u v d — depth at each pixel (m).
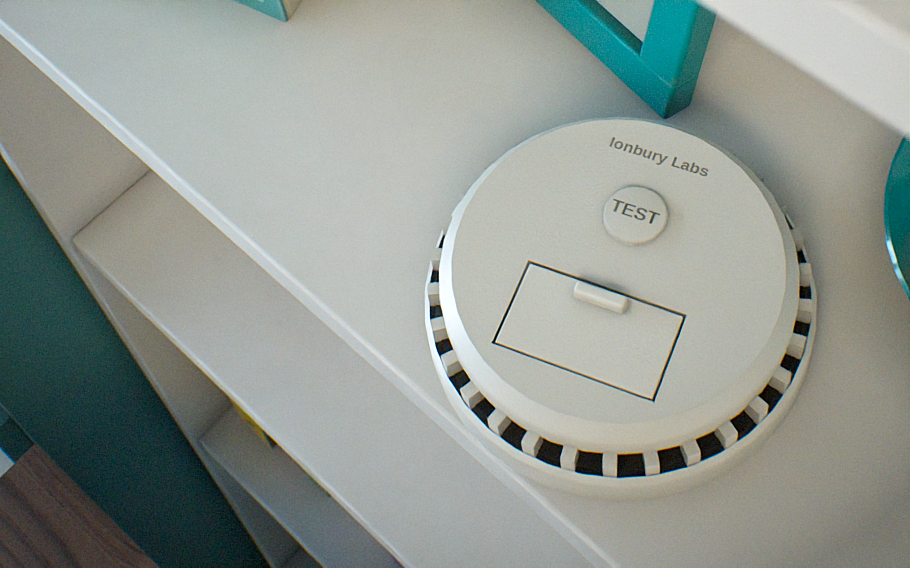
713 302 0.507
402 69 0.618
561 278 0.517
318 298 0.562
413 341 0.548
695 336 0.501
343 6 0.640
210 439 1.258
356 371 0.913
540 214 0.532
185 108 0.616
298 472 1.236
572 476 0.500
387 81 0.616
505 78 0.612
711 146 0.542
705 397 0.488
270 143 0.603
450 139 0.597
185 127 0.610
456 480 0.870
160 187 0.999
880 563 0.491
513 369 0.499
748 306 0.506
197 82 0.623
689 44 0.561
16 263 1.022
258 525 1.443
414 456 0.880
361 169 0.592
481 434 0.514
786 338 0.504
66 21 0.646
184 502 1.394
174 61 0.630
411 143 0.597
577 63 0.613
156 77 0.626
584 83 0.608
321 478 0.877
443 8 0.635
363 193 0.586
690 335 0.501
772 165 0.579
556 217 0.531
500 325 0.510
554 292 0.514
